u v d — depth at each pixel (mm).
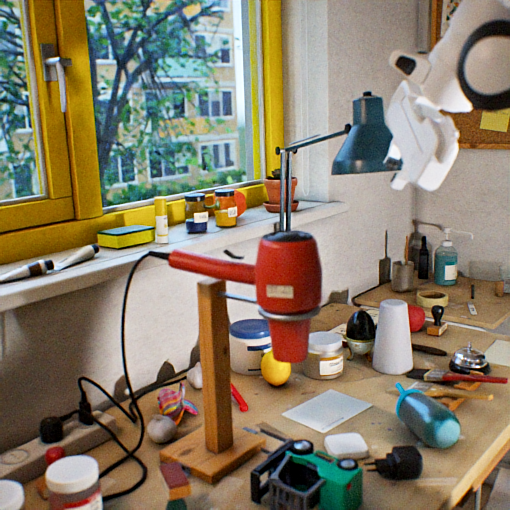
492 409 1221
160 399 1250
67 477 887
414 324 1611
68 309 1197
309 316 895
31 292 1081
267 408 1257
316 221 1803
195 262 939
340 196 1884
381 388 1325
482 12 808
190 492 899
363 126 1155
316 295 895
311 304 891
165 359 1410
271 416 1224
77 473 896
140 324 1340
